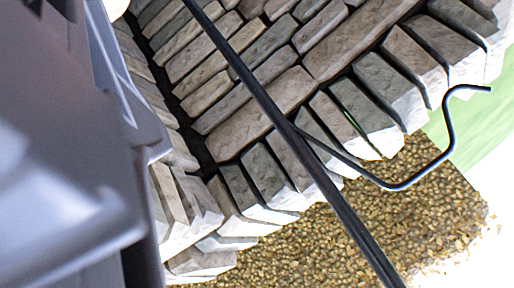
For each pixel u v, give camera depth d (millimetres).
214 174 910
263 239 3562
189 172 871
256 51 949
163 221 615
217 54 1035
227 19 1063
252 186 805
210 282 3767
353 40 779
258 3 1013
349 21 806
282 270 3271
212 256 839
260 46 948
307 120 773
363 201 3114
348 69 787
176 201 690
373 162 3211
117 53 117
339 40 804
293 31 904
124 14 1455
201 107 990
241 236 870
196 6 815
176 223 637
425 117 730
